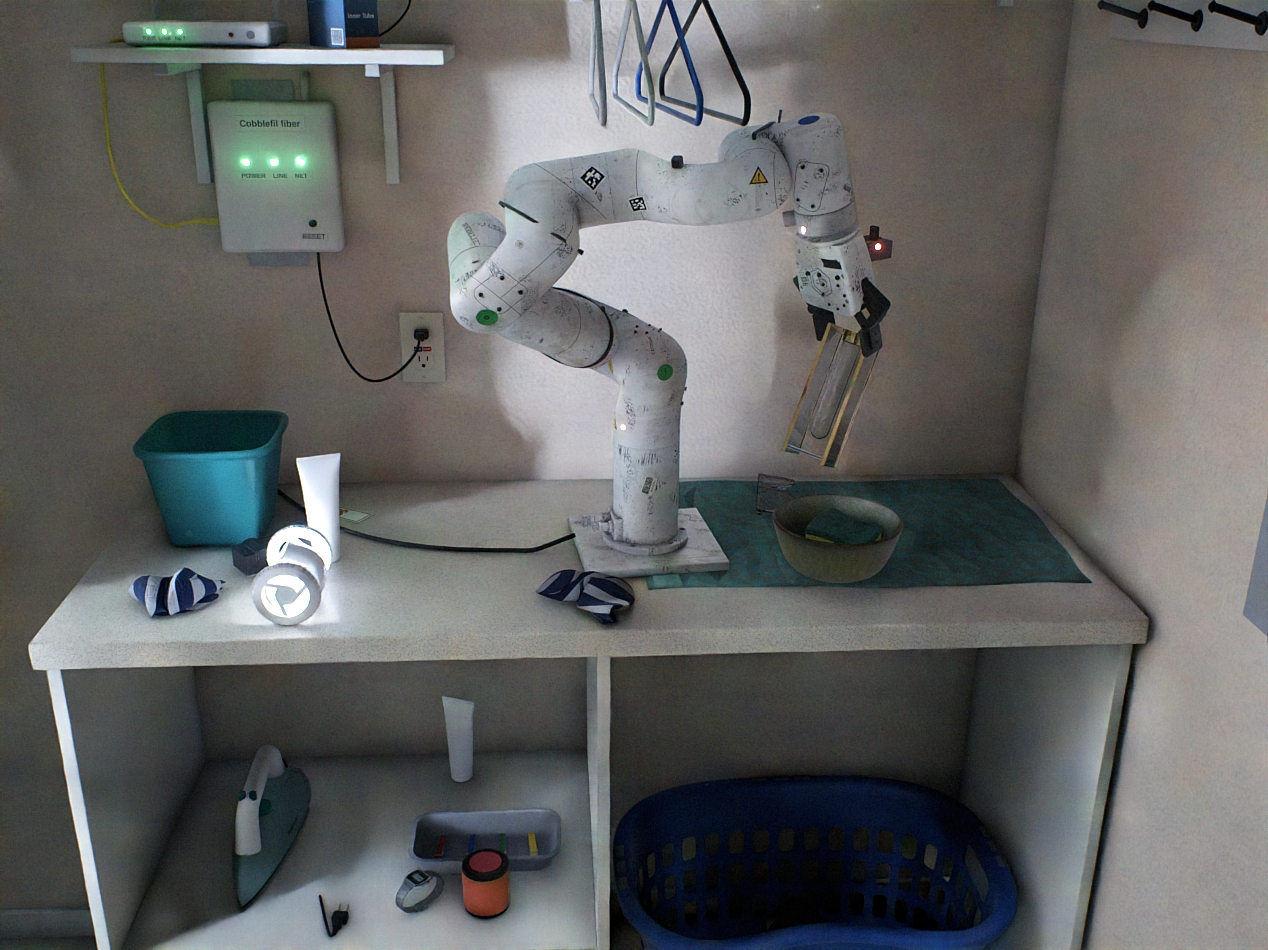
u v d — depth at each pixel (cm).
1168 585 162.9
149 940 183.3
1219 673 150.6
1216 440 150.5
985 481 211.6
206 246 194.1
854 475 214.4
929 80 192.1
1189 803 158.3
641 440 174.5
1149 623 168.3
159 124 187.2
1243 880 146.0
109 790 178.1
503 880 186.9
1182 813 160.1
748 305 203.1
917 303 204.8
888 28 189.0
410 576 175.6
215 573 175.9
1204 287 152.8
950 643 164.9
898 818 230.4
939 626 163.9
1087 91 185.2
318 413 204.9
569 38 186.6
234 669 220.7
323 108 183.6
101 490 207.2
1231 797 148.4
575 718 228.9
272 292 197.3
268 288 197.0
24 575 211.8
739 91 190.9
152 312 197.2
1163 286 163.0
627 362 170.8
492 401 206.1
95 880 173.1
